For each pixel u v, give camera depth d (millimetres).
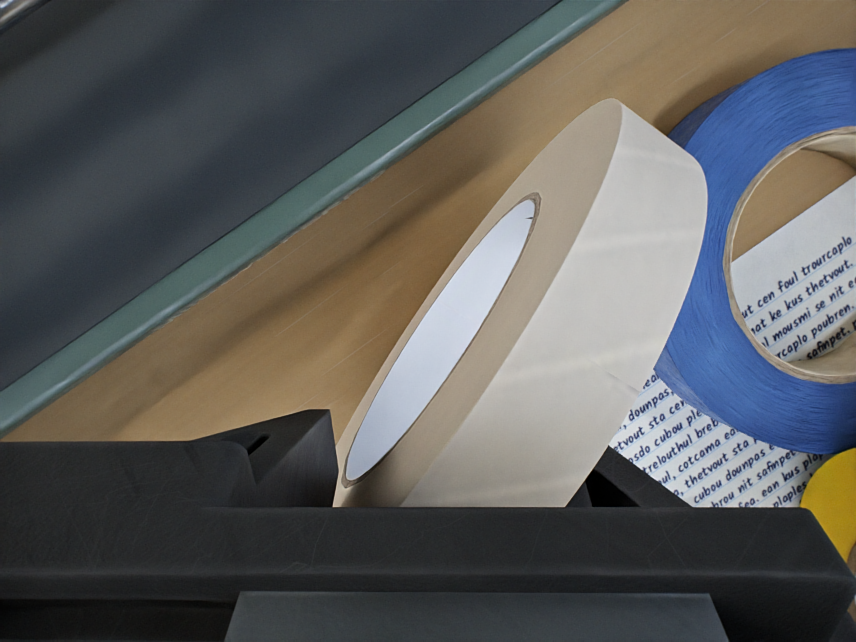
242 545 52
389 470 99
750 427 191
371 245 200
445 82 179
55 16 167
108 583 51
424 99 179
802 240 211
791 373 190
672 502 87
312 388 203
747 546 50
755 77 180
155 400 199
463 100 180
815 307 214
